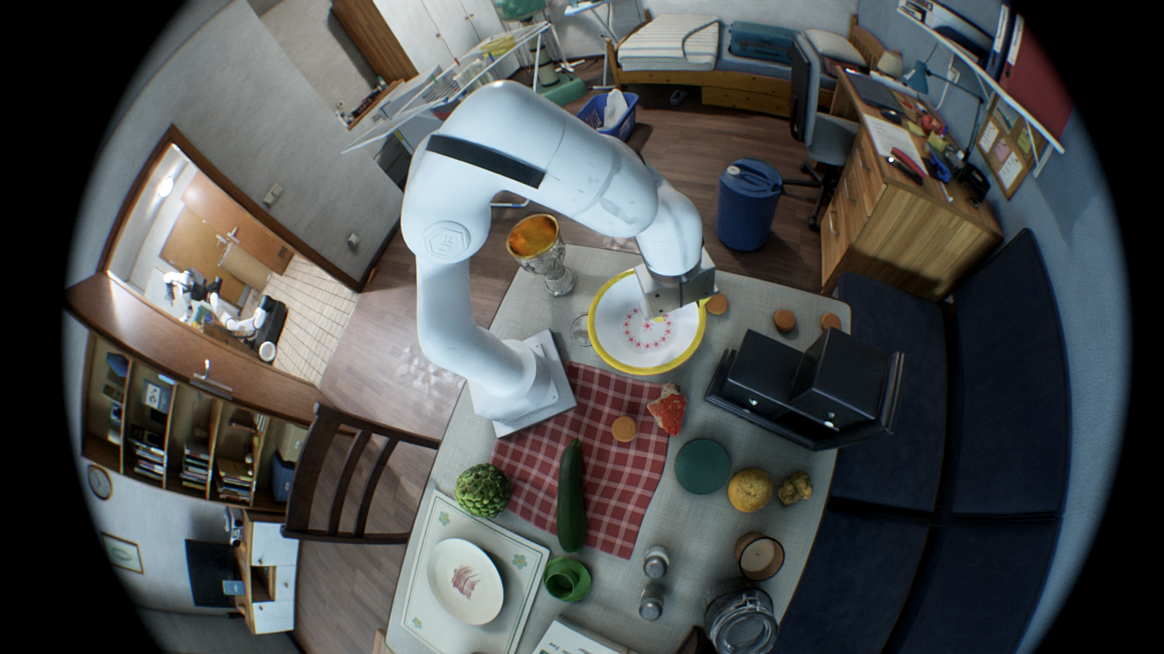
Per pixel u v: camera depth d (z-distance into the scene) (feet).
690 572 1.426
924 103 2.328
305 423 3.750
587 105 6.204
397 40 5.258
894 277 3.055
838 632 1.551
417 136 6.437
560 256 1.900
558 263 1.930
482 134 0.553
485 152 0.573
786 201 4.952
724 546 1.441
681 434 1.738
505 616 1.494
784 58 4.535
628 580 1.481
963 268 2.160
